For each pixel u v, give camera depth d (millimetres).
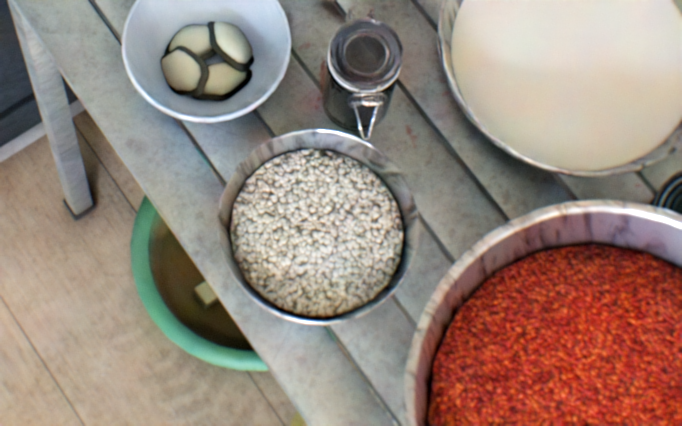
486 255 1032
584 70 1137
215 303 1812
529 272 1052
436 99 1175
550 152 1110
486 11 1154
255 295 1063
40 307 1809
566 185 1151
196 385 1777
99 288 1820
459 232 1133
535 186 1149
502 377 1019
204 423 1759
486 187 1148
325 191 1100
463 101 1094
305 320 1051
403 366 1093
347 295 1069
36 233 1845
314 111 1169
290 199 1096
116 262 1833
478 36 1146
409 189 1085
